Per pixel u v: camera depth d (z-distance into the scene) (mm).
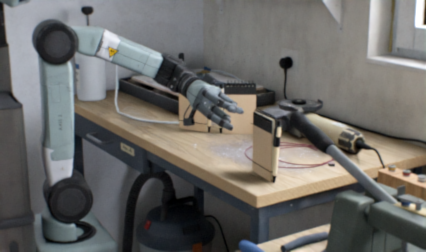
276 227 2537
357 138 1778
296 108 1921
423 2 1942
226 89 1955
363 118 2078
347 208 1329
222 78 2481
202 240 2421
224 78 2481
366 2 1997
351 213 1320
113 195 2699
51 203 1723
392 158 1777
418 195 1517
